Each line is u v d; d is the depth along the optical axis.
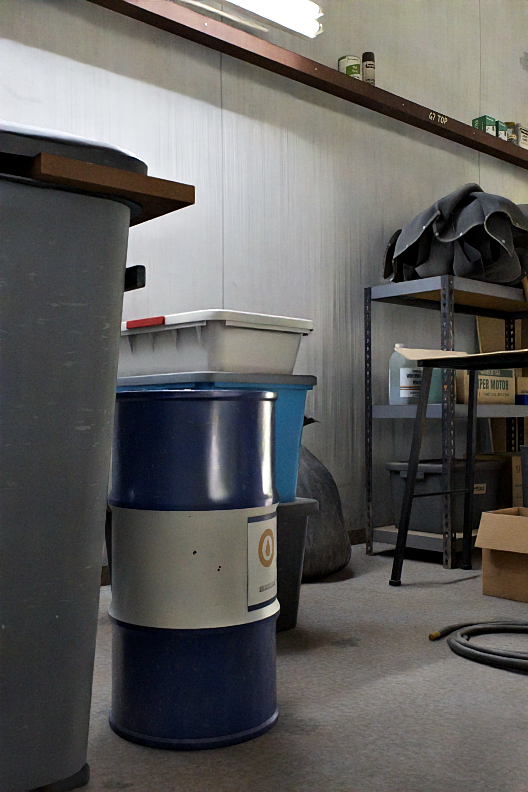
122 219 1.355
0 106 2.770
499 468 3.655
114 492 1.627
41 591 1.275
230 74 3.478
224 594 1.540
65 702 1.308
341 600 2.738
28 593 1.261
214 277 3.378
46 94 2.886
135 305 3.109
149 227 3.161
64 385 1.288
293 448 2.356
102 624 2.432
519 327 4.873
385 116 4.173
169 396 1.531
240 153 3.496
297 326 2.351
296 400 2.352
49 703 1.291
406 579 3.084
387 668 2.000
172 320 2.252
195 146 3.329
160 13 2.972
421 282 3.420
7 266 1.221
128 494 1.577
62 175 1.214
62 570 1.297
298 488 3.094
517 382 4.008
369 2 4.093
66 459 1.294
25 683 1.263
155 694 1.531
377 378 4.061
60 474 1.289
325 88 3.802
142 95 3.162
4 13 2.795
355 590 2.893
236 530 1.555
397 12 4.240
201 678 1.523
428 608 2.620
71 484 1.302
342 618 2.495
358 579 3.087
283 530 2.315
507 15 4.968
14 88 2.807
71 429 1.298
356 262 3.980
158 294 3.182
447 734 1.586
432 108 4.436
